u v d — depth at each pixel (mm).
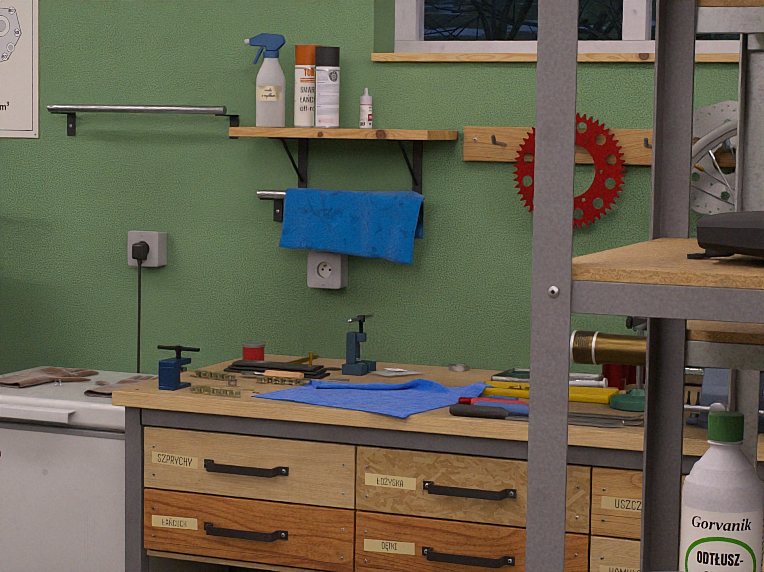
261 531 3711
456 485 3535
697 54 3941
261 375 3997
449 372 4151
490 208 4177
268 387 3877
